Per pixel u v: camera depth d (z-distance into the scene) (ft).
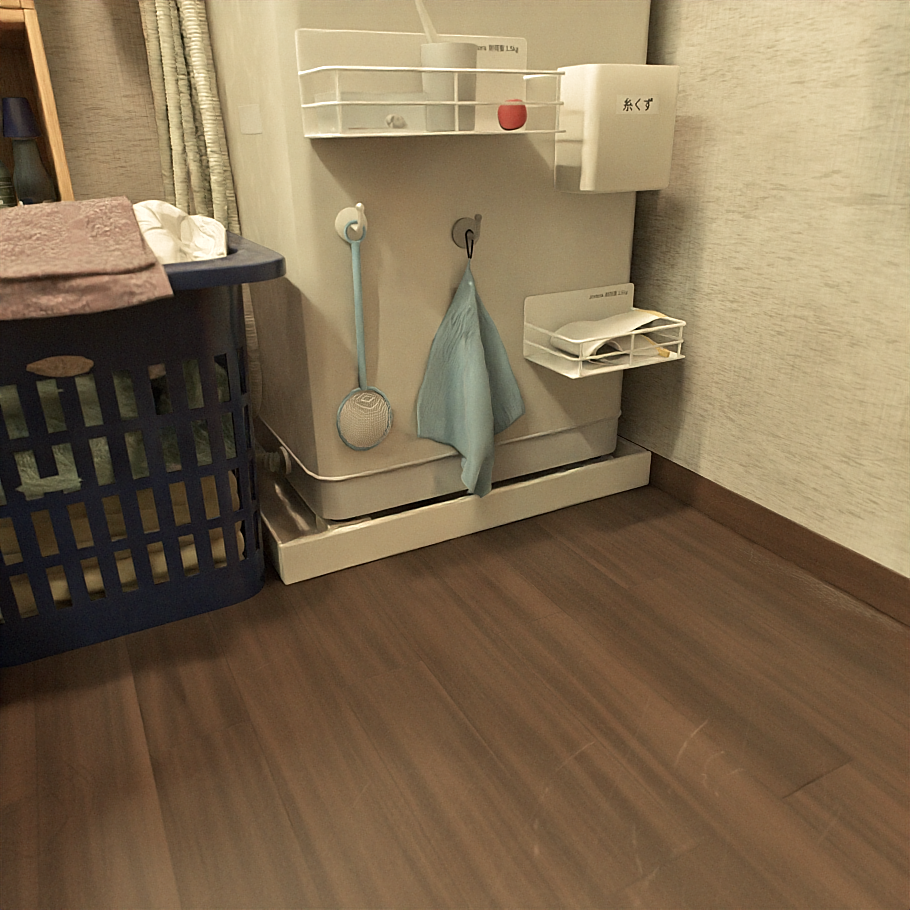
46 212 2.708
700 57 3.366
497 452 3.786
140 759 2.433
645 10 3.332
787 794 2.259
